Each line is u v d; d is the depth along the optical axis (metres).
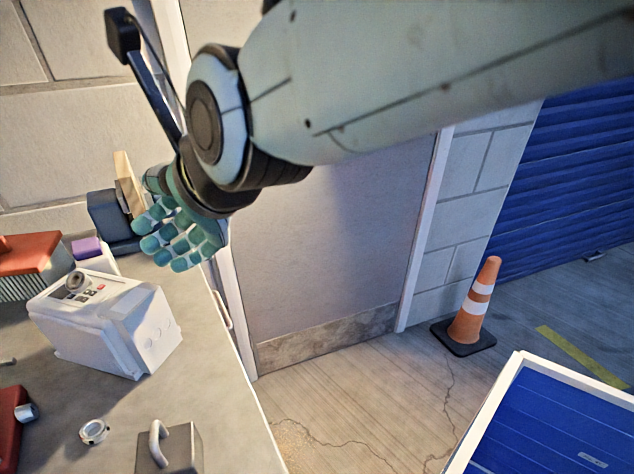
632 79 1.516
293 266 1.307
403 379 1.648
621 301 2.017
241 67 0.185
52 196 0.865
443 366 1.700
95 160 0.851
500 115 1.224
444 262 1.644
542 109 1.436
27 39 0.679
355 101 0.149
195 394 0.462
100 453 0.406
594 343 1.790
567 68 0.106
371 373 1.677
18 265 0.568
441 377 1.653
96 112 0.792
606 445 0.806
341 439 1.437
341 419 1.503
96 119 0.801
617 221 2.236
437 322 1.885
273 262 1.259
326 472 1.342
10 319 0.573
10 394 0.444
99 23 0.703
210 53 0.199
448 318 1.907
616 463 0.818
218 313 0.575
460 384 1.623
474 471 1.121
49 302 0.445
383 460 1.372
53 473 0.390
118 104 0.798
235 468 0.391
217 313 0.575
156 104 0.261
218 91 0.197
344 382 1.642
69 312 0.431
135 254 0.706
